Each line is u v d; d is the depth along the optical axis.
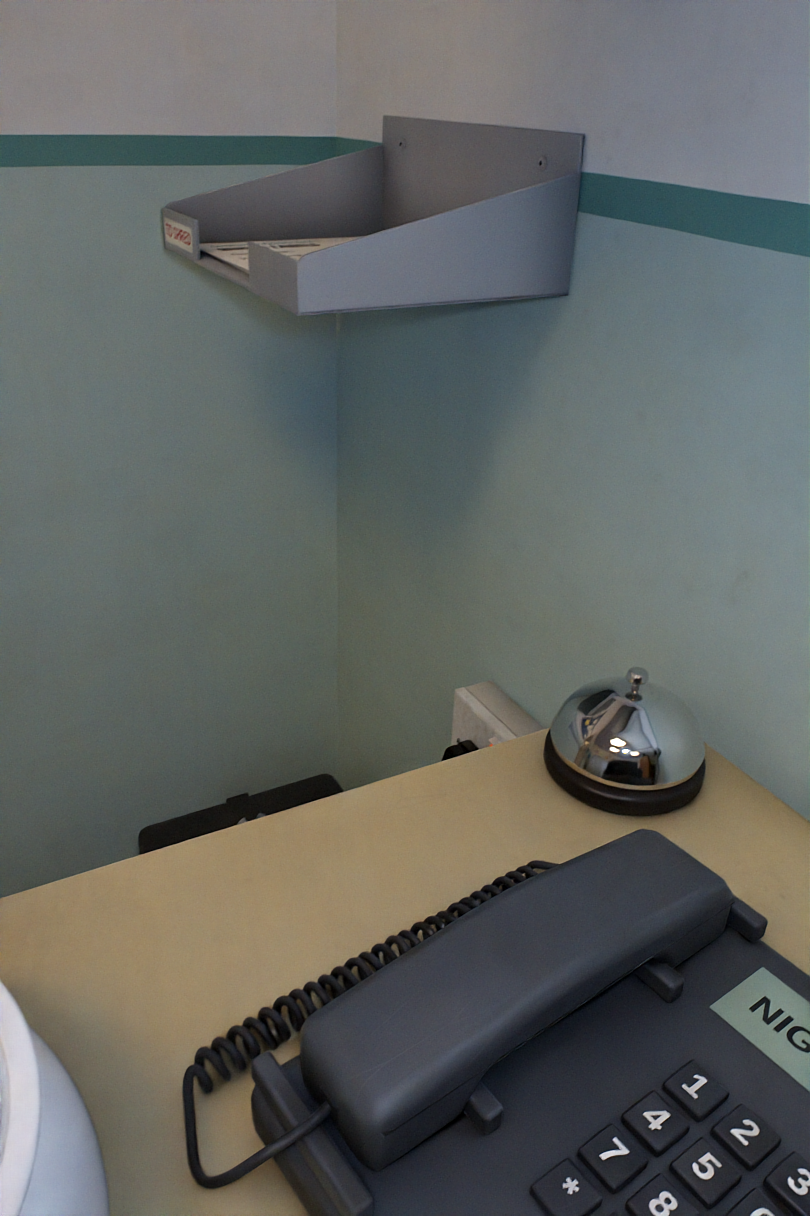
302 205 0.746
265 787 1.113
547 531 0.676
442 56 0.671
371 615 0.974
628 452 0.585
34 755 0.953
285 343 0.892
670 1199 0.289
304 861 0.457
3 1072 0.269
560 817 0.491
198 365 0.862
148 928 0.418
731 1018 0.350
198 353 0.858
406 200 0.743
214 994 0.389
